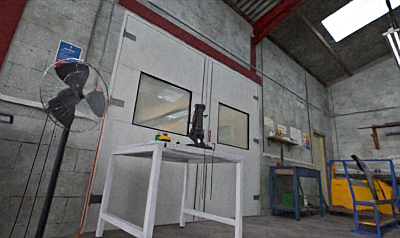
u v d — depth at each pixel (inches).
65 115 45.07
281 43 226.36
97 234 75.19
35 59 79.78
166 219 103.98
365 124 260.06
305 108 242.11
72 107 46.72
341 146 273.46
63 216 77.23
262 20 186.73
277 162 181.80
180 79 125.39
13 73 74.76
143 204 97.64
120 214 90.26
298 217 141.73
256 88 179.65
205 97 136.80
